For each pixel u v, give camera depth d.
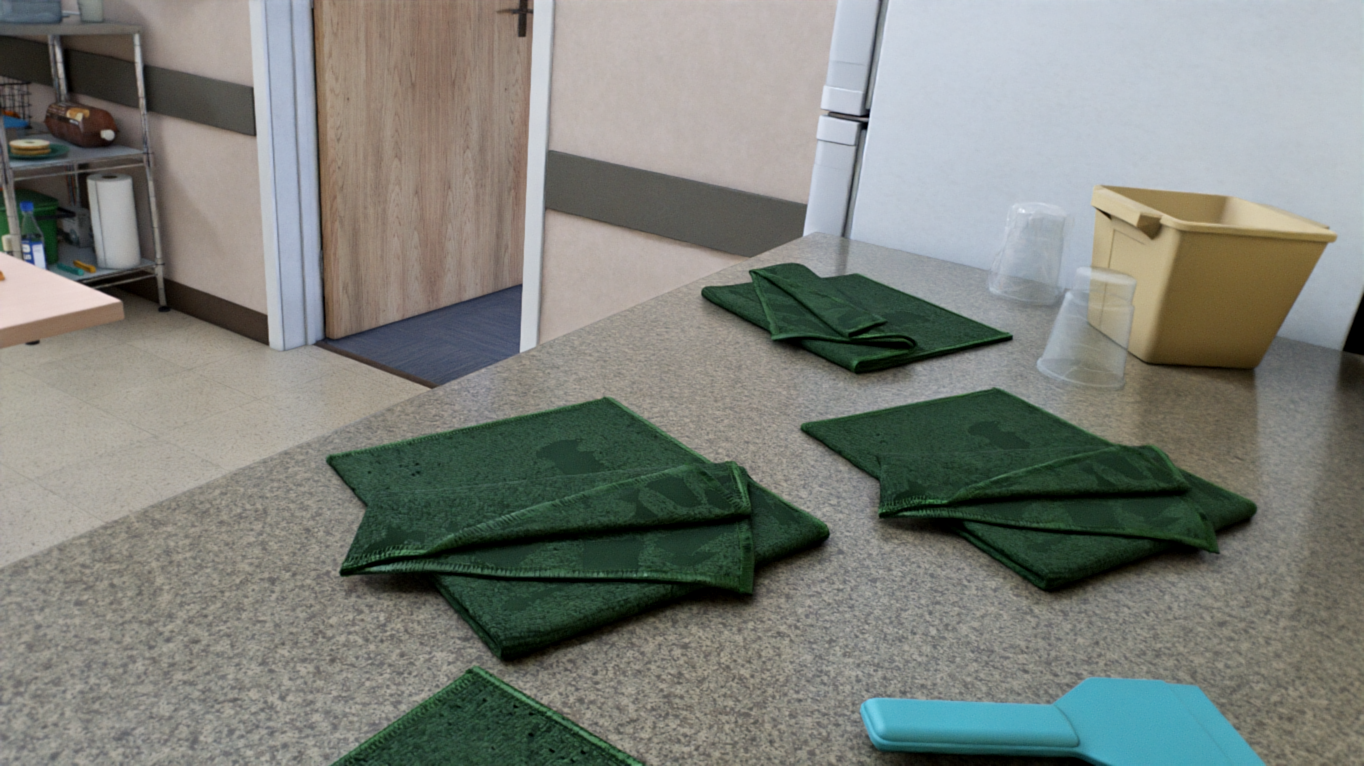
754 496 0.564
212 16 2.803
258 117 2.803
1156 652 0.479
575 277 2.405
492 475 0.569
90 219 3.283
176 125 3.023
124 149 3.091
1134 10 1.002
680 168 2.173
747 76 2.033
